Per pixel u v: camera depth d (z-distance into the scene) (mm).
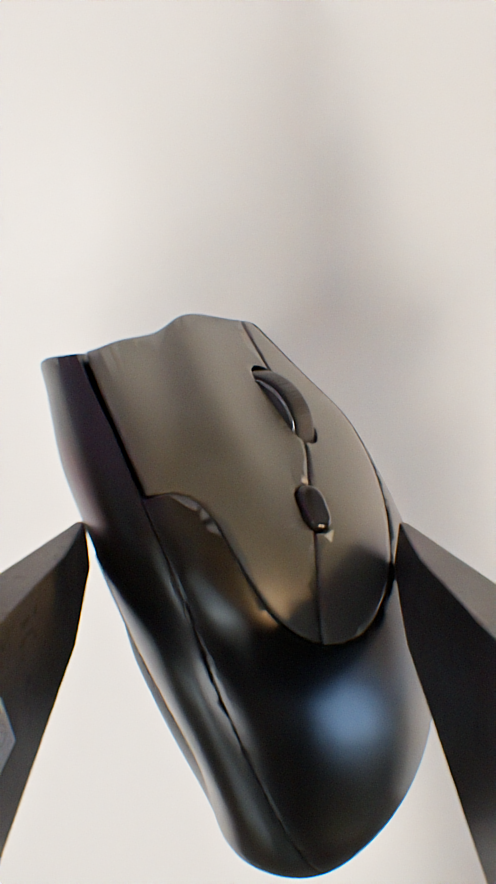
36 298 269
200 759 110
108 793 343
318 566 111
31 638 99
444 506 311
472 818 97
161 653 102
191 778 344
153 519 100
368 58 254
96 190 259
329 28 250
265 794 107
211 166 260
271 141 259
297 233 270
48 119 251
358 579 116
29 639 98
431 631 107
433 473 306
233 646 99
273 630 102
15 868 351
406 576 118
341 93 256
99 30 244
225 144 258
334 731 109
